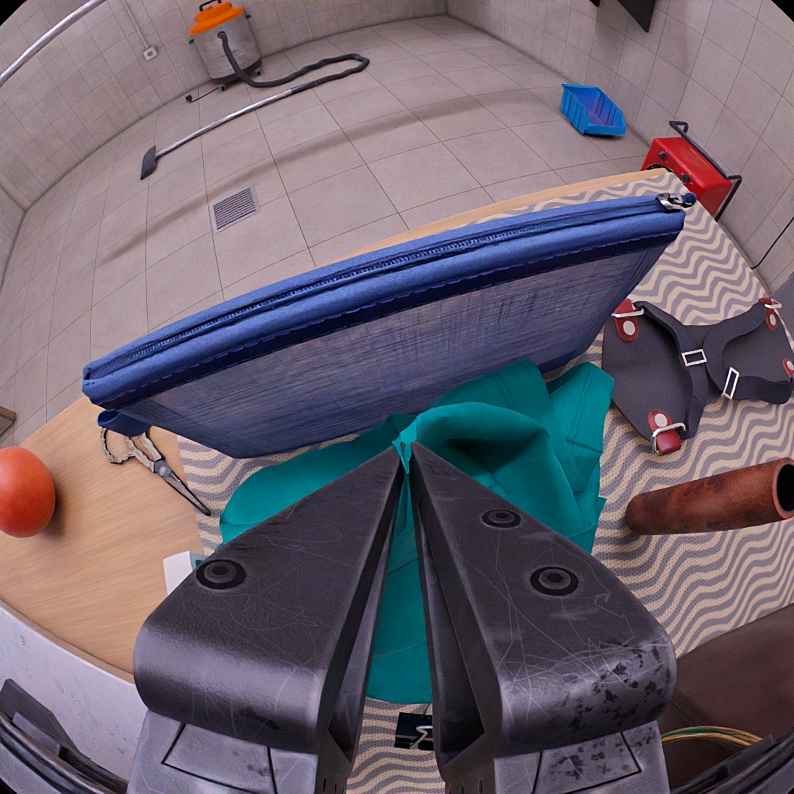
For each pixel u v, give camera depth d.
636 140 1.360
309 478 0.204
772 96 0.536
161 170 1.588
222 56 1.546
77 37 0.957
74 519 0.234
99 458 0.247
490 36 1.795
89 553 0.225
